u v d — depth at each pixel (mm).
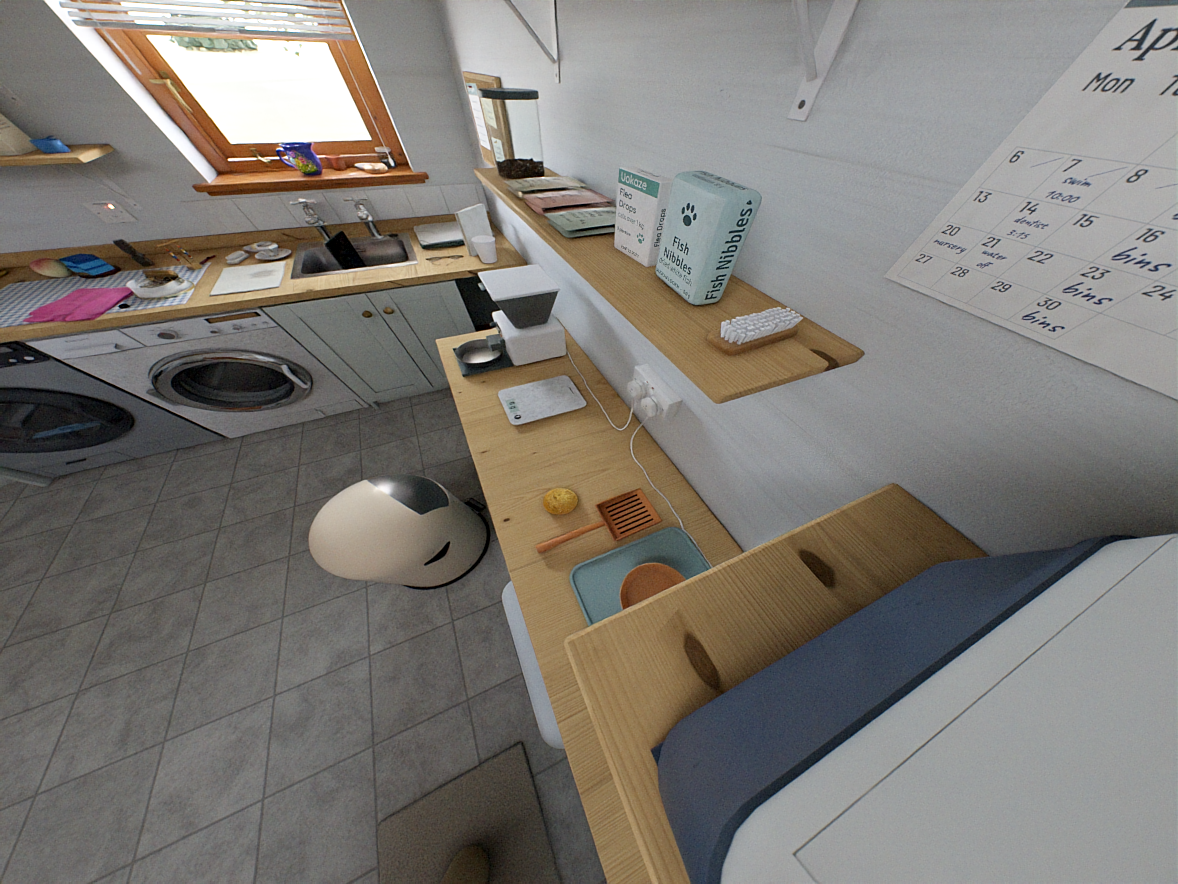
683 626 262
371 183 1481
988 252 232
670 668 244
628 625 262
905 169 257
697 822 139
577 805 901
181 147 1227
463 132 1466
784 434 485
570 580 675
